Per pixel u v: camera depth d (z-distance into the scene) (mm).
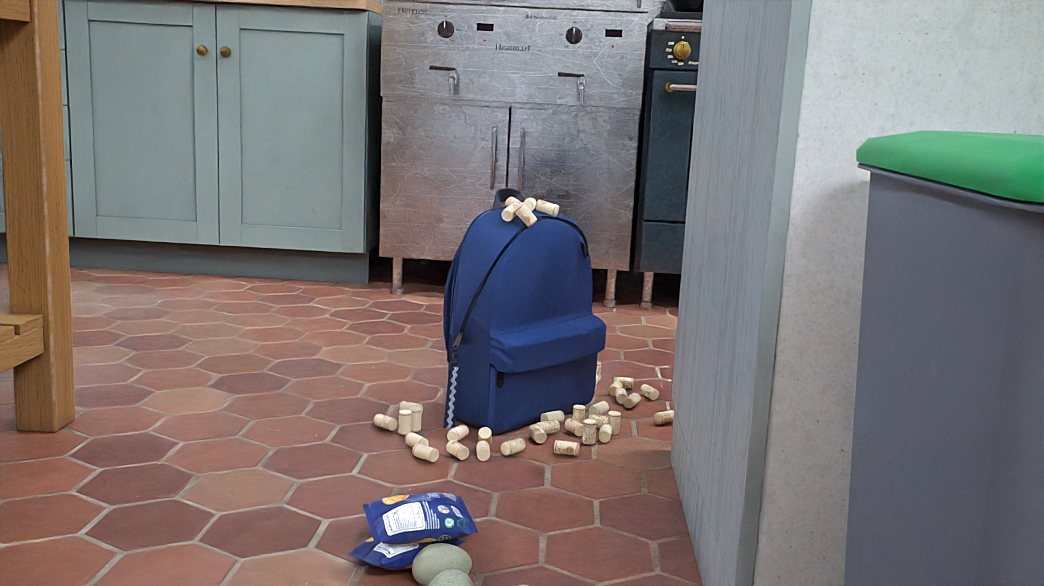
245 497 1606
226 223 3256
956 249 739
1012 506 660
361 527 1517
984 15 1018
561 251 1996
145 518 1515
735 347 1229
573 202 3060
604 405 2089
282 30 3131
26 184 1760
